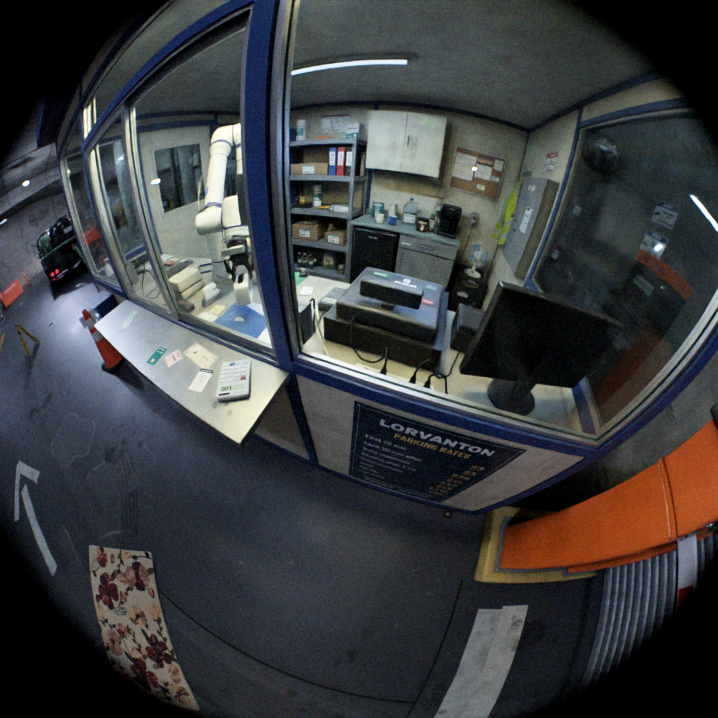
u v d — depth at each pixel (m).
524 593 0.696
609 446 0.422
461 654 0.468
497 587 0.767
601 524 0.394
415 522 1.117
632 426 0.349
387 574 0.887
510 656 0.375
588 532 0.429
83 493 0.712
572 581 0.650
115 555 0.540
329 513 1.132
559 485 1.214
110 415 1.253
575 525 0.509
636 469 0.875
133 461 1.069
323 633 0.601
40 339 1.609
